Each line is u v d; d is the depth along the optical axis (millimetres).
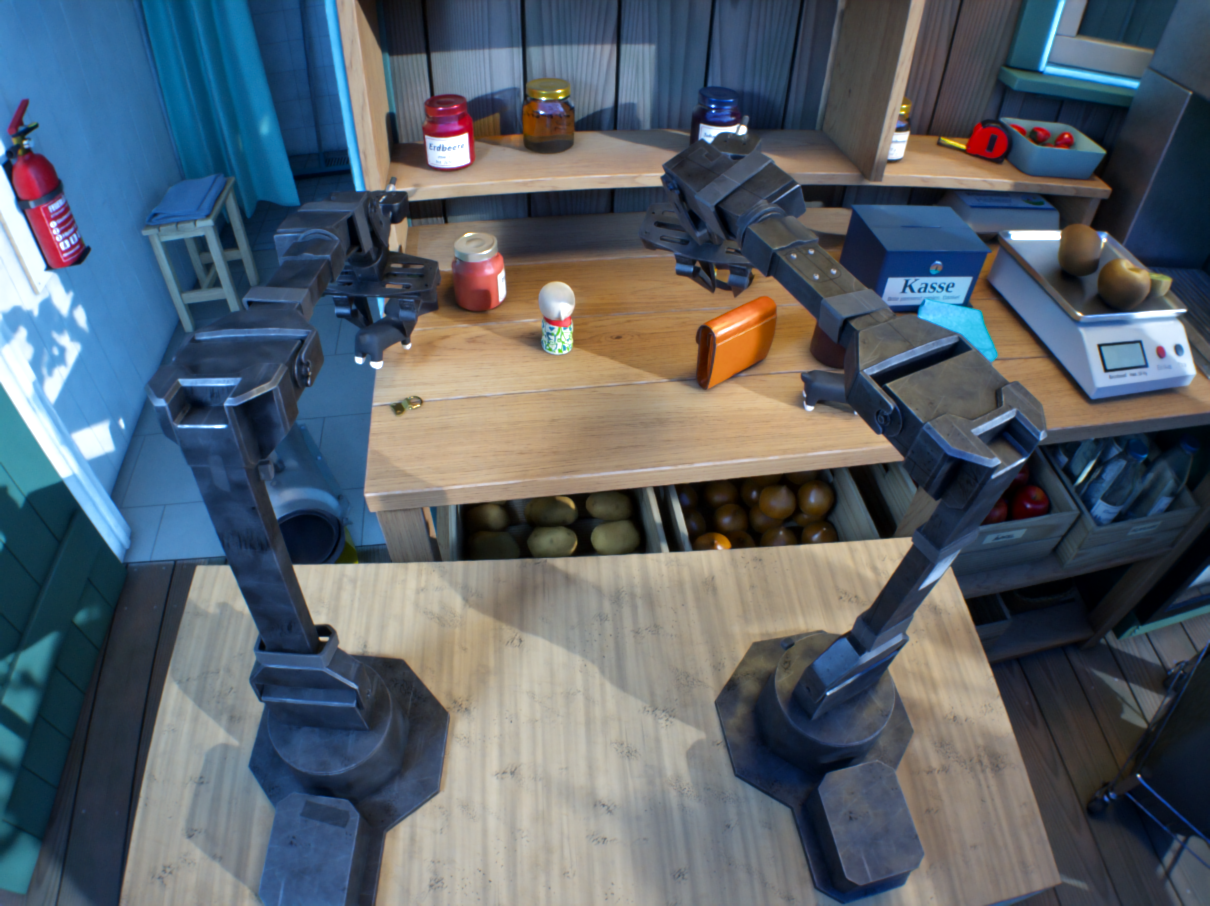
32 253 1550
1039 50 1091
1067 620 1626
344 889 569
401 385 937
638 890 627
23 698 1246
